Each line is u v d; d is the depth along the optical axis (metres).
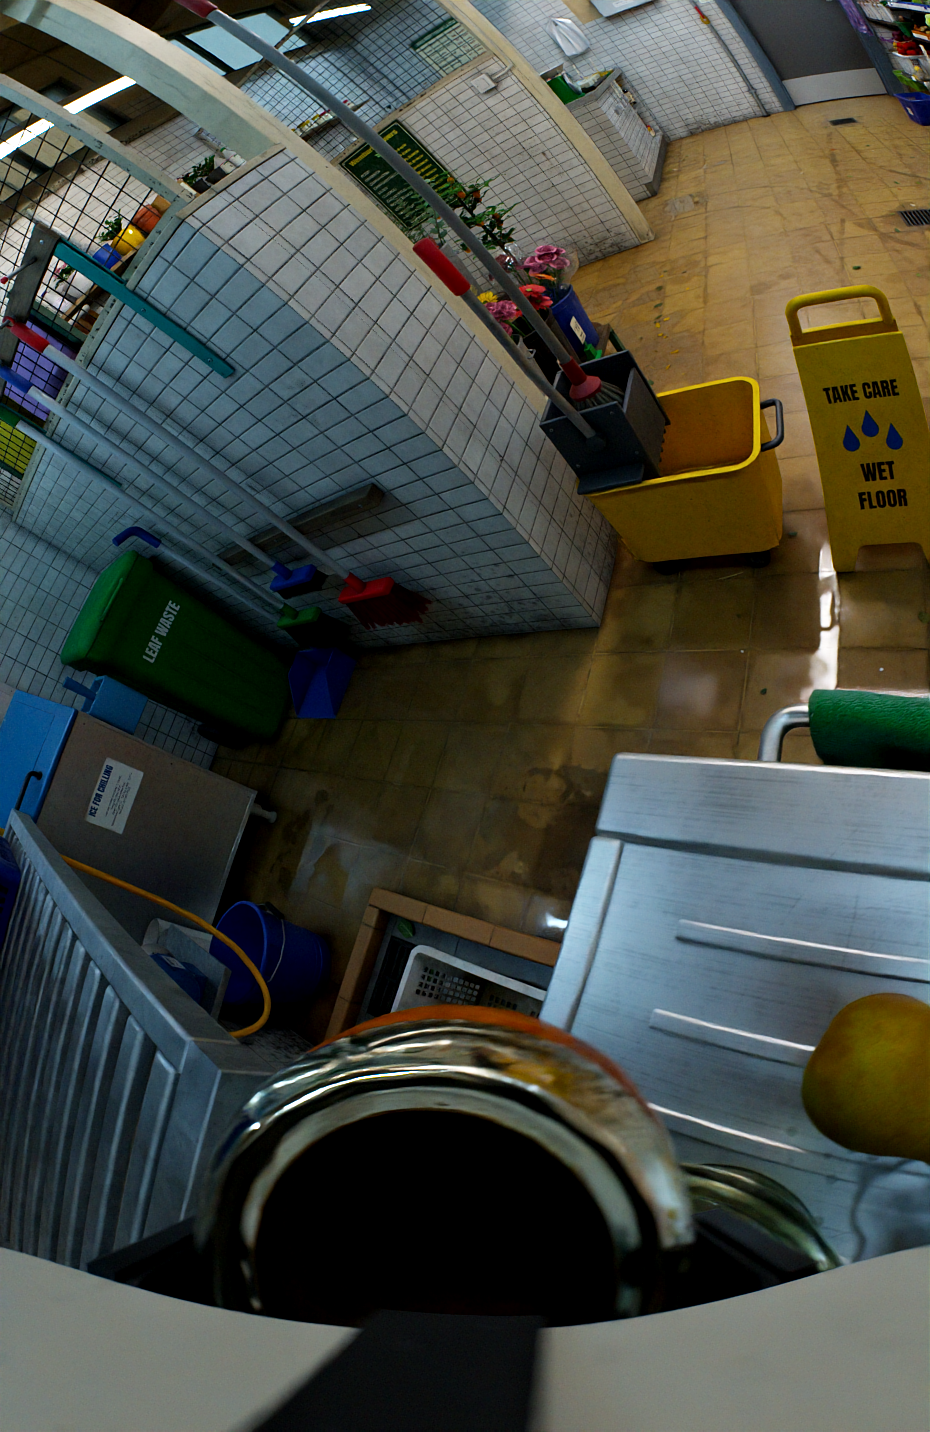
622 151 2.181
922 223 1.140
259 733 2.190
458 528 1.256
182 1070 0.216
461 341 1.043
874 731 0.261
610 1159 0.064
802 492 1.213
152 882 1.676
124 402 0.997
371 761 1.834
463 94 1.579
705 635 1.263
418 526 1.292
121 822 1.599
